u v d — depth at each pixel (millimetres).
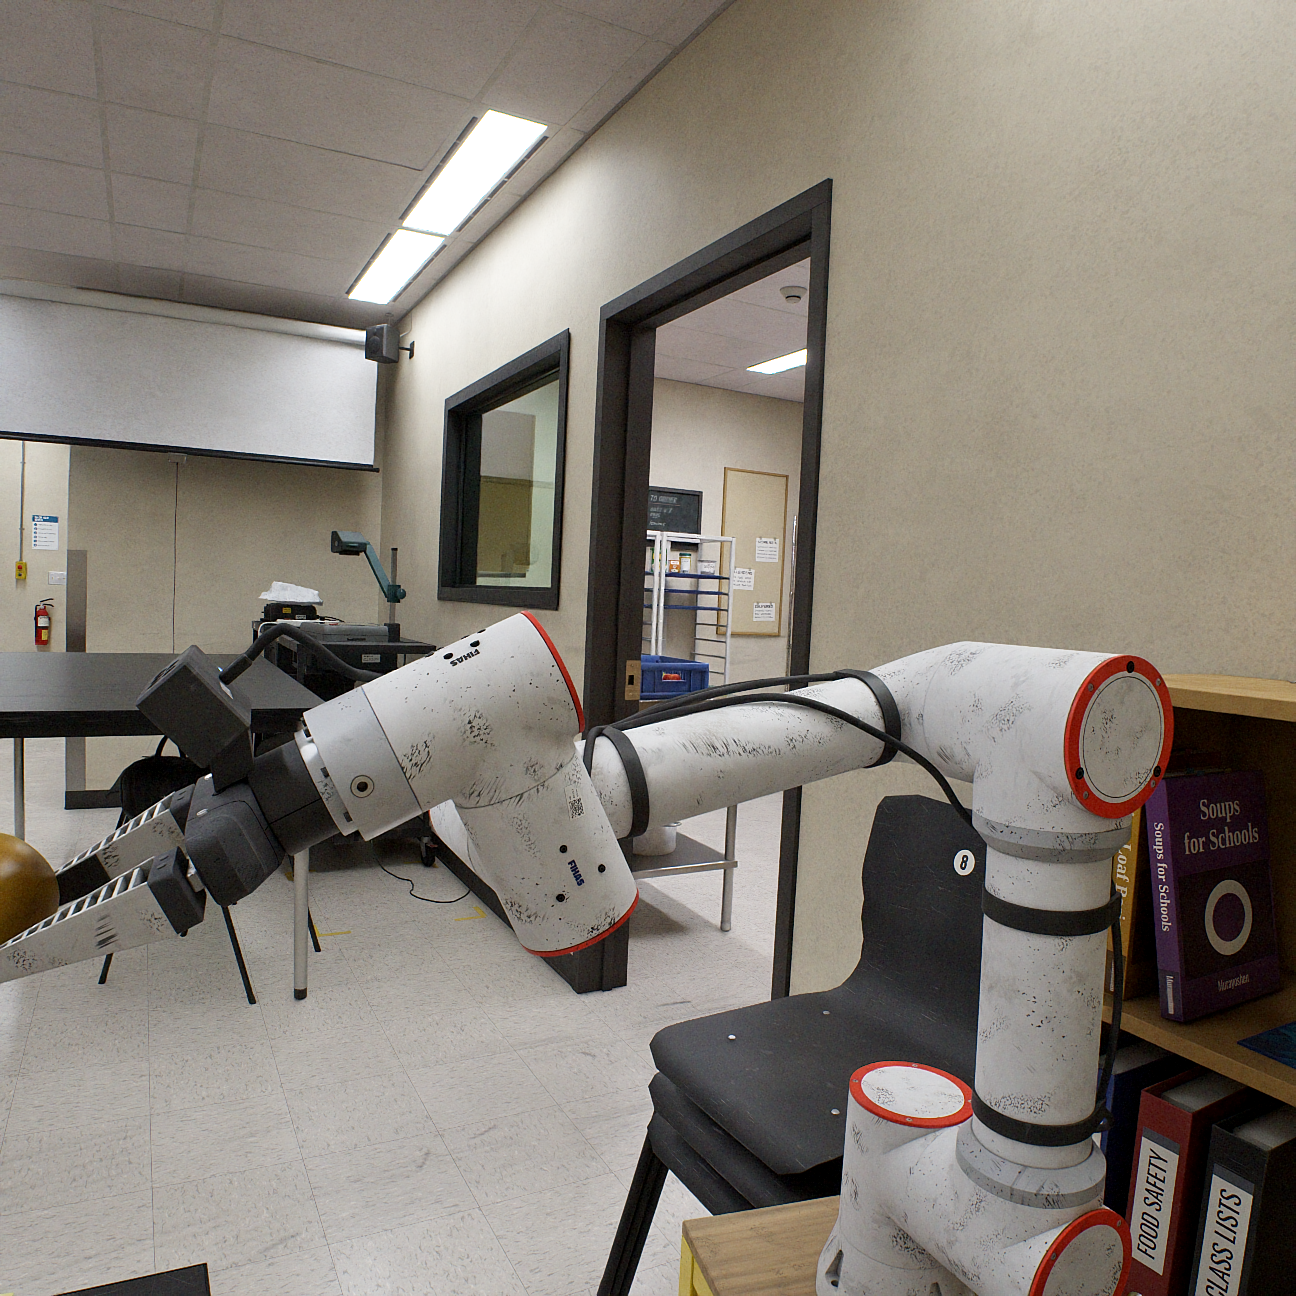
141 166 3271
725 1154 1266
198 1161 1964
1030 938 679
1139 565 1307
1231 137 1181
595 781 652
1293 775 1099
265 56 2548
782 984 2012
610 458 2871
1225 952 979
